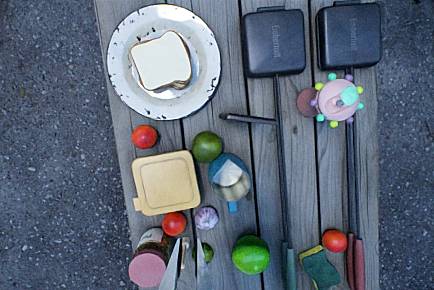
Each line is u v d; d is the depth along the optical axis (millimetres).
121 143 588
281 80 591
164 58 516
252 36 531
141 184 547
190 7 557
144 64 515
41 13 1216
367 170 634
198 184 612
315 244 653
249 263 541
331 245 607
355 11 538
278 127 590
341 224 650
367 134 622
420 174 1446
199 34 551
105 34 554
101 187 1347
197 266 194
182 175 552
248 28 529
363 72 600
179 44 514
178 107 570
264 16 528
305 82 595
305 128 610
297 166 622
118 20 552
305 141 614
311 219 643
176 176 552
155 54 514
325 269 636
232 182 616
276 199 630
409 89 1380
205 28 547
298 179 626
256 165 615
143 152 594
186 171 552
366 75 602
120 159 593
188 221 623
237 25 569
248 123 631
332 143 619
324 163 625
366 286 679
